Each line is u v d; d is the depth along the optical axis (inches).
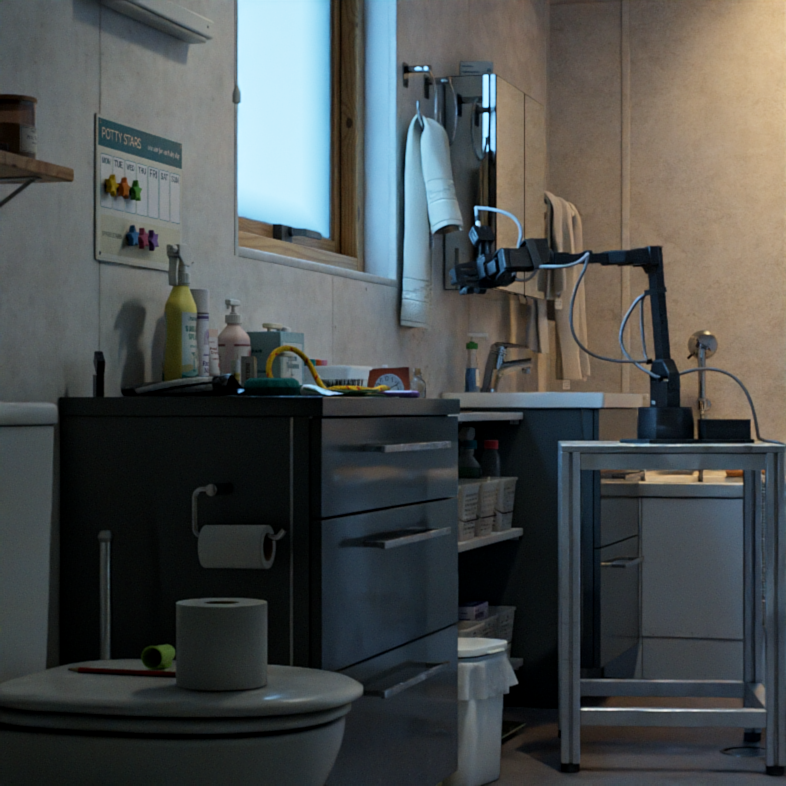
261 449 118.85
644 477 239.01
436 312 205.73
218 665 93.14
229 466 119.44
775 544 168.03
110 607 117.58
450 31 211.17
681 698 211.29
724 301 249.02
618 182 253.05
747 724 167.89
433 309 204.64
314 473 117.90
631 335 252.42
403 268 194.28
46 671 100.53
